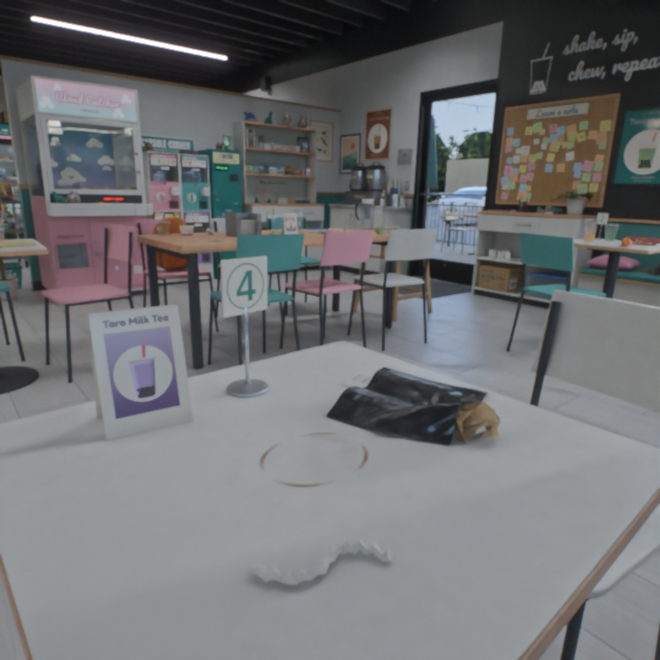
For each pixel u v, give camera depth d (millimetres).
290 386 752
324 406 684
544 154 4771
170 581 370
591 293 3092
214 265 5841
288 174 6371
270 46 7304
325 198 7091
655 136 4041
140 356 595
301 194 6781
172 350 616
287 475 514
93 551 399
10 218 6310
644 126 4090
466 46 5248
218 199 5617
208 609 346
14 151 4636
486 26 5036
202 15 6188
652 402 980
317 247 6659
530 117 4814
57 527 426
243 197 6016
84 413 645
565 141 4598
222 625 334
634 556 805
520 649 320
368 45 6323
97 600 351
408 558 400
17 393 2492
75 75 4780
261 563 375
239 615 342
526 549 413
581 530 438
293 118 6456
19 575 372
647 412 2441
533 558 403
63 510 449
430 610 350
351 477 513
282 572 382
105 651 312
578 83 4439
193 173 5720
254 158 6199
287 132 6420
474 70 5221
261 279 712
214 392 723
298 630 331
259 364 845
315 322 4011
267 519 444
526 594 366
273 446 573
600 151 4376
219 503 465
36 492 474
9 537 412
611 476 525
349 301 4830
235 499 472
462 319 4223
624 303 1043
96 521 435
